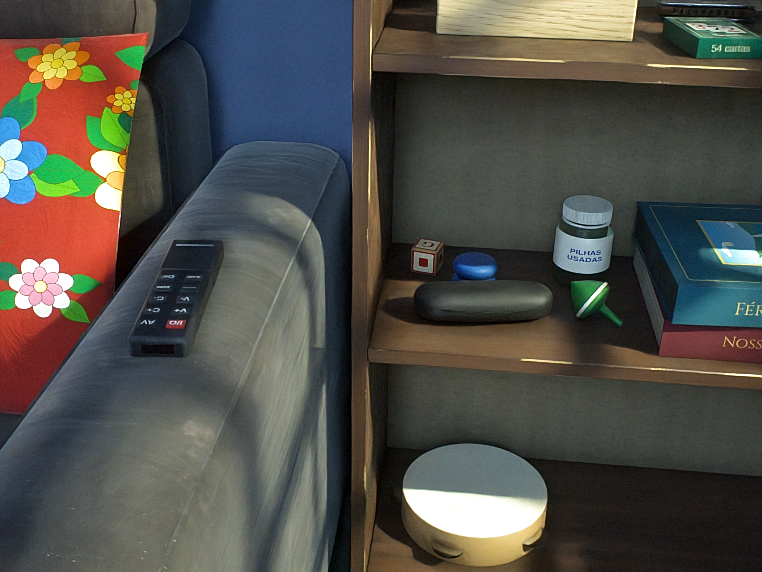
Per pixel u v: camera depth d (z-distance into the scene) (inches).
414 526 48.24
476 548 46.58
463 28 36.88
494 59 33.86
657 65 33.36
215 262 31.75
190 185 42.52
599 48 35.40
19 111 35.23
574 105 45.25
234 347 28.58
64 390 26.17
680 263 39.74
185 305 28.88
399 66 34.35
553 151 46.40
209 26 45.79
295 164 42.38
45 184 34.97
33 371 34.66
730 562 47.67
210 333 28.78
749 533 49.59
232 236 35.01
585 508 51.15
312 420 38.27
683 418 52.61
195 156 42.93
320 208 39.86
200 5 45.37
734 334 38.91
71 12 36.31
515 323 42.11
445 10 36.65
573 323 42.19
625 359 39.53
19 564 20.22
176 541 21.70
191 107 41.84
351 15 44.80
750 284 38.10
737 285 38.00
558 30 36.53
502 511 48.02
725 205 45.56
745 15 39.63
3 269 34.46
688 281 38.25
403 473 53.57
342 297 45.53
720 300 38.05
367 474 43.88
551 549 48.31
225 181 40.17
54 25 36.73
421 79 45.48
